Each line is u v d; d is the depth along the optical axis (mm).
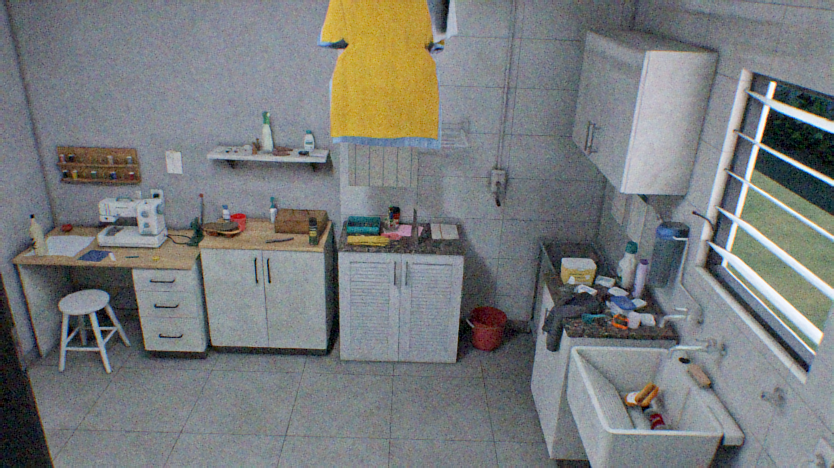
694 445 2405
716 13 2721
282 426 3596
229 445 3440
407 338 4146
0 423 2623
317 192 4189
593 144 3408
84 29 3757
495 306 4554
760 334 2333
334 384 3972
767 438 2246
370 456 3400
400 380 4035
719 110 2669
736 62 2542
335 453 3412
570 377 2911
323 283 3968
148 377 3972
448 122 3991
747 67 2457
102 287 4492
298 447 3444
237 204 4225
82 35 3771
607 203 4119
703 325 2752
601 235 4224
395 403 3820
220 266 3919
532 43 3789
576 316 3072
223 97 3926
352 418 3680
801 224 6988
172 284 3871
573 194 4193
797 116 2314
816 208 7501
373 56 2534
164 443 3436
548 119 3982
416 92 2577
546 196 4199
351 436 3539
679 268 3010
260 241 3916
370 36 2501
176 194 4196
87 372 3997
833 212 7391
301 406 3764
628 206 3728
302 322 4089
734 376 2482
